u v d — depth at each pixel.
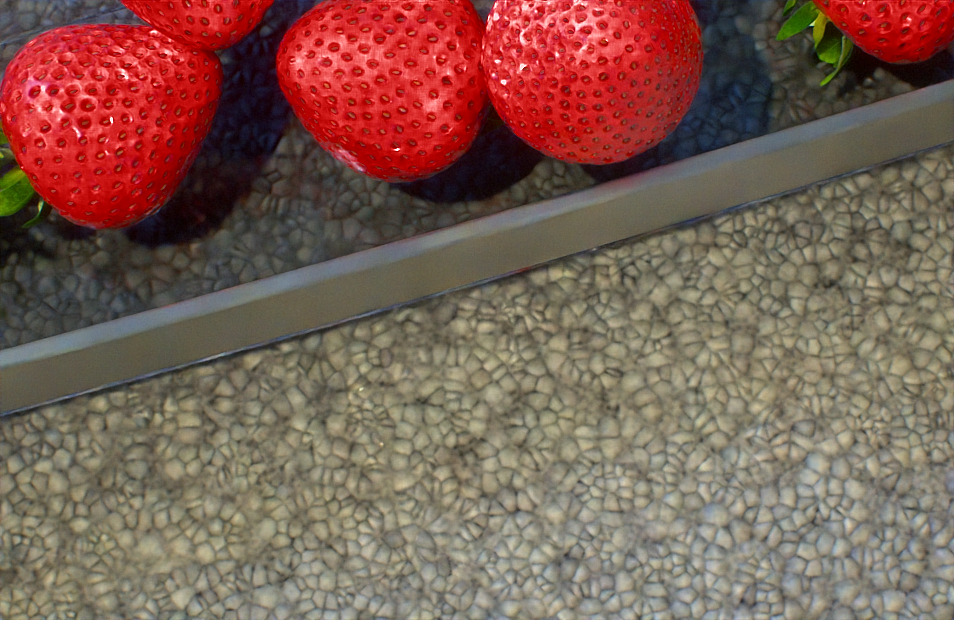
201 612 0.508
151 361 0.507
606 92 0.465
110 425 0.518
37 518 0.513
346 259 0.490
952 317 0.521
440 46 0.485
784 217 0.527
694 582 0.508
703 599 0.507
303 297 0.495
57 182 0.488
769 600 0.507
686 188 0.500
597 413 0.517
